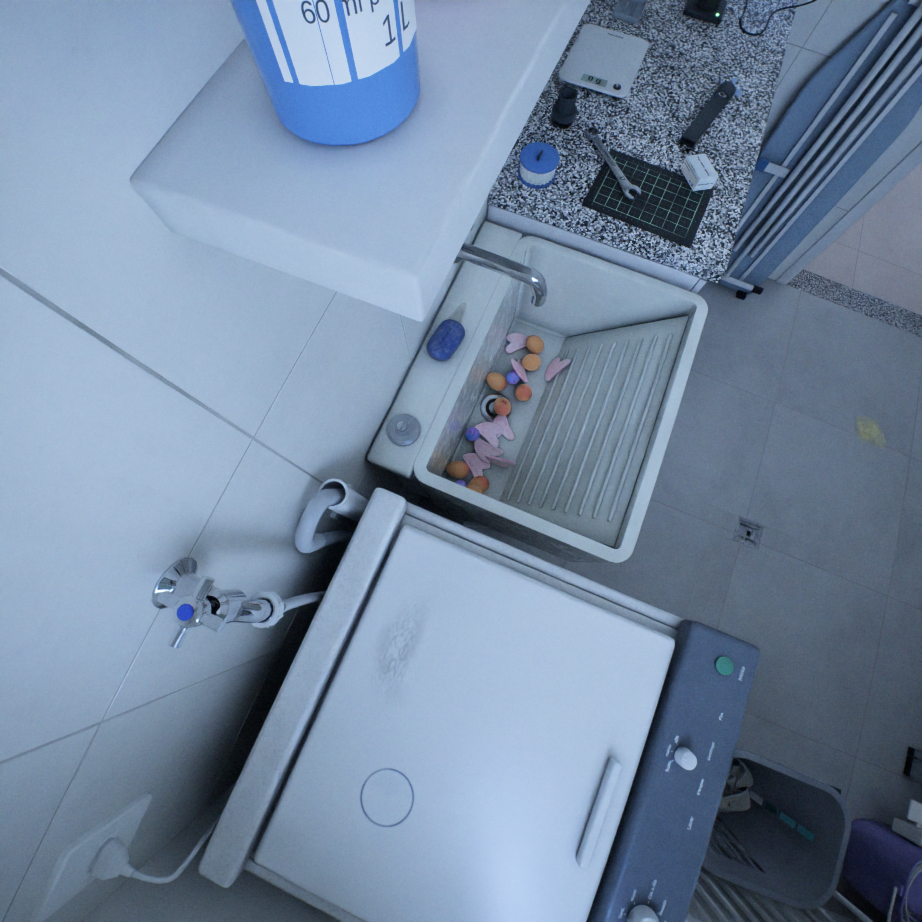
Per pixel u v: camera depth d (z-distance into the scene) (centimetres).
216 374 35.1
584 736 58.1
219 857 53.4
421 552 64.5
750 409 171.4
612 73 94.4
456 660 60.7
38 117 17.6
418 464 79.1
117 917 47.7
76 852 38.8
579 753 57.6
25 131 17.4
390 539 65.2
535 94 27.2
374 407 75.0
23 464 23.0
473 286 88.3
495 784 56.8
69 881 39.2
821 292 184.8
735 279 174.8
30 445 23.0
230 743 70.9
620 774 56.9
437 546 64.6
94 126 19.8
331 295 47.2
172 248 26.7
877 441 167.7
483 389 111.6
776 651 148.9
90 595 31.0
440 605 62.6
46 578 27.0
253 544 52.5
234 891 58.3
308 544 58.4
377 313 60.6
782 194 143.9
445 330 82.6
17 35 15.7
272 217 21.5
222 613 37.4
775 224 150.5
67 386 23.7
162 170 22.4
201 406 34.9
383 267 20.8
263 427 44.7
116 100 20.2
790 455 166.6
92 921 45.9
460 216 22.9
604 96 95.0
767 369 175.7
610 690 59.5
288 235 21.3
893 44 98.6
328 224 21.3
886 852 119.2
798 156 132.3
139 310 26.2
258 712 78.8
